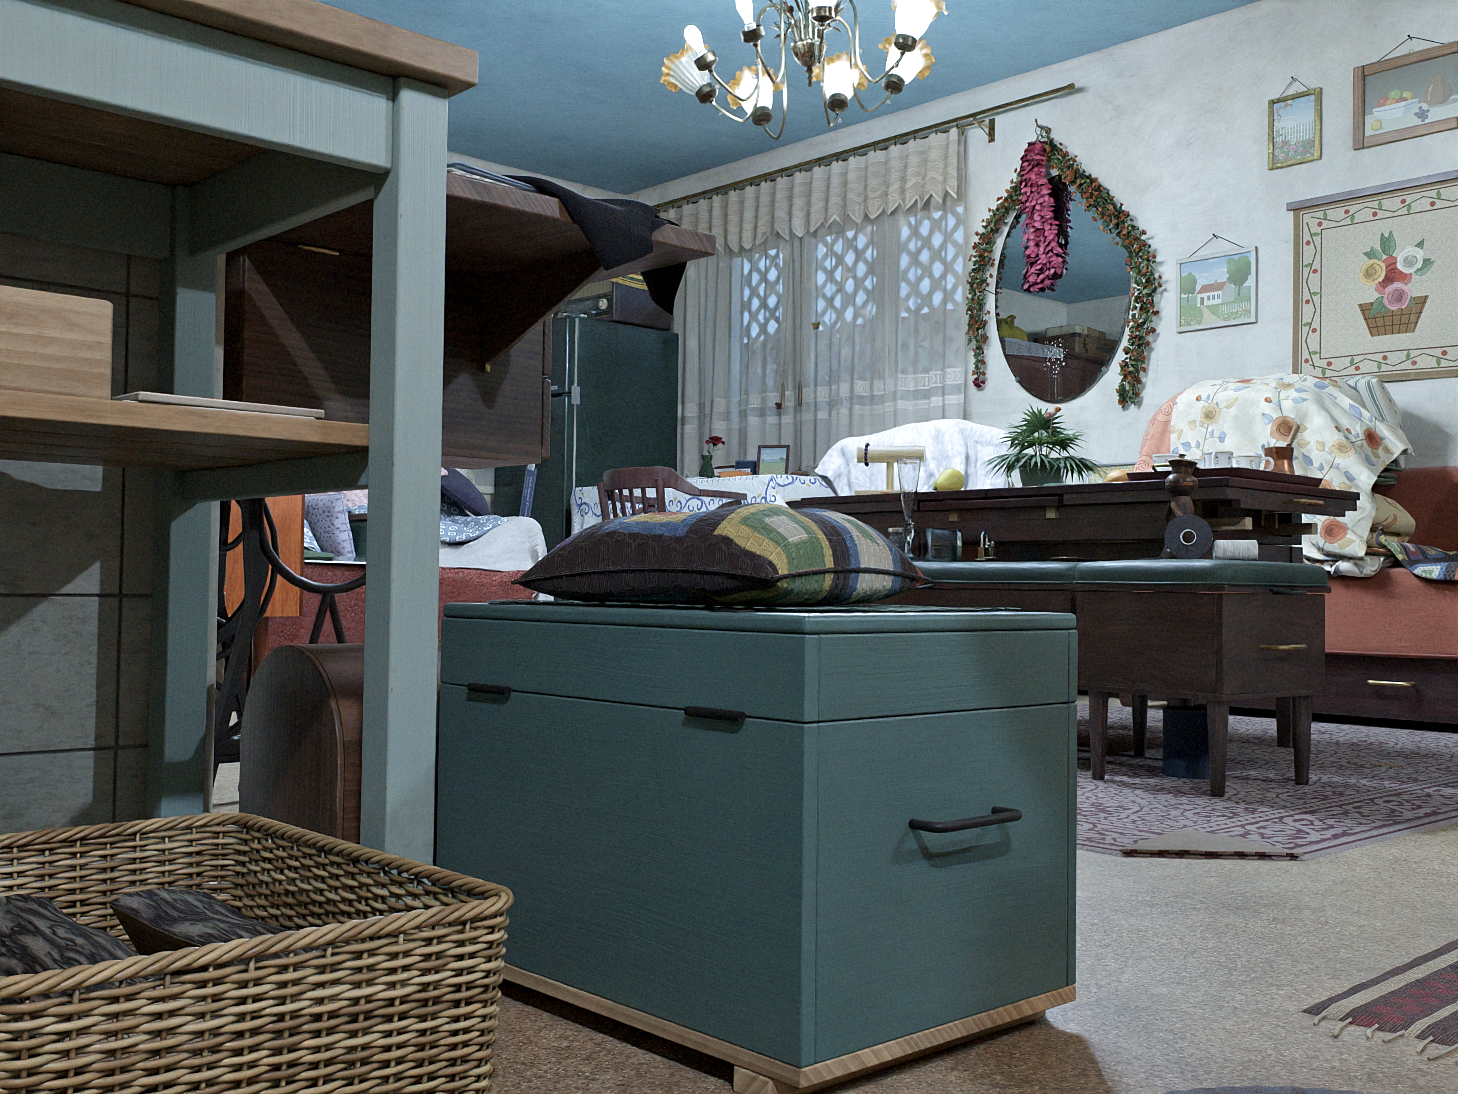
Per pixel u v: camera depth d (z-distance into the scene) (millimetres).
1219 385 4331
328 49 1055
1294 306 4840
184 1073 771
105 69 964
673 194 7255
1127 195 5335
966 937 1119
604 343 6619
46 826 1385
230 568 3250
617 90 5906
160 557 1422
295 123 1055
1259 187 4957
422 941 866
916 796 1080
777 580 1127
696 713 1073
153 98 985
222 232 1366
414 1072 866
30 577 1378
